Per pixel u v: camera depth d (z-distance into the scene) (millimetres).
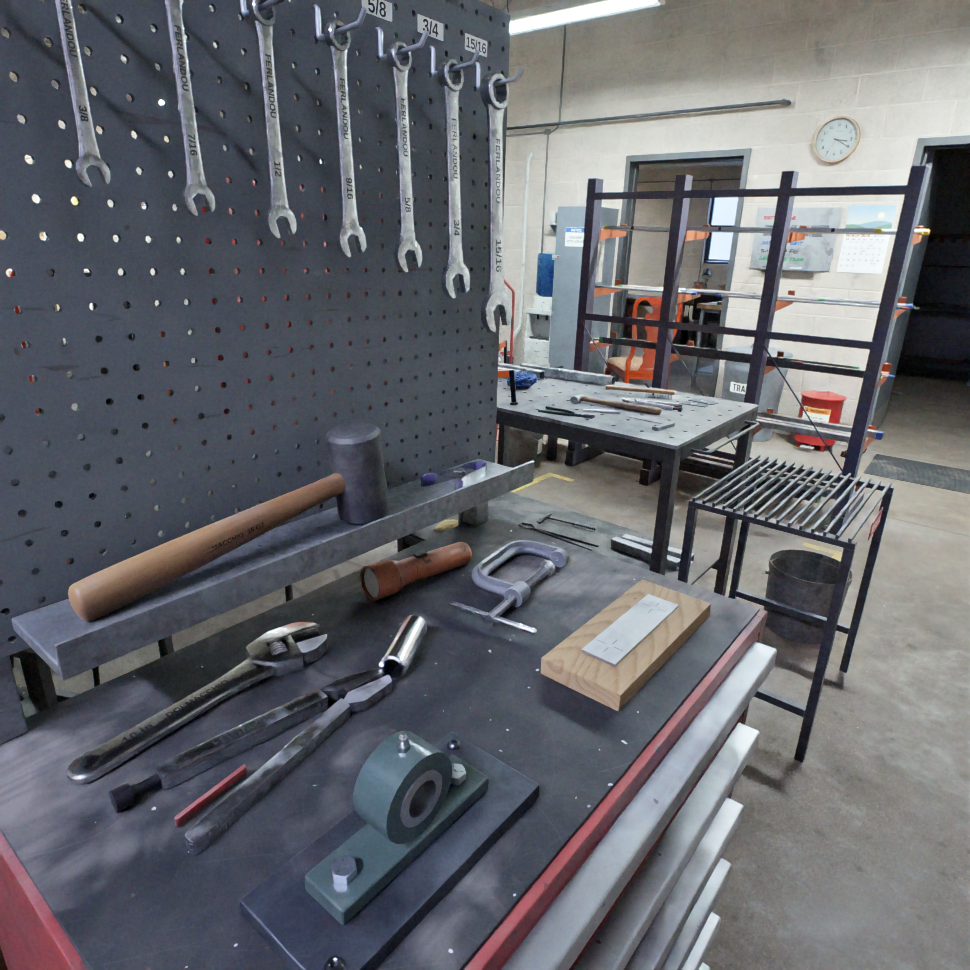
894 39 4415
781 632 2560
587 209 3980
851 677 2333
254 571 573
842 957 1398
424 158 741
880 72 4506
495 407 955
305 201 638
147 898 422
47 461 516
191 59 528
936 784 1869
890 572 3124
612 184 5889
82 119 450
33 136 461
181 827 473
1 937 585
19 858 446
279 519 632
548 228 6403
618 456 4744
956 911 1505
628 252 6034
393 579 774
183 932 402
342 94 602
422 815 436
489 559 848
